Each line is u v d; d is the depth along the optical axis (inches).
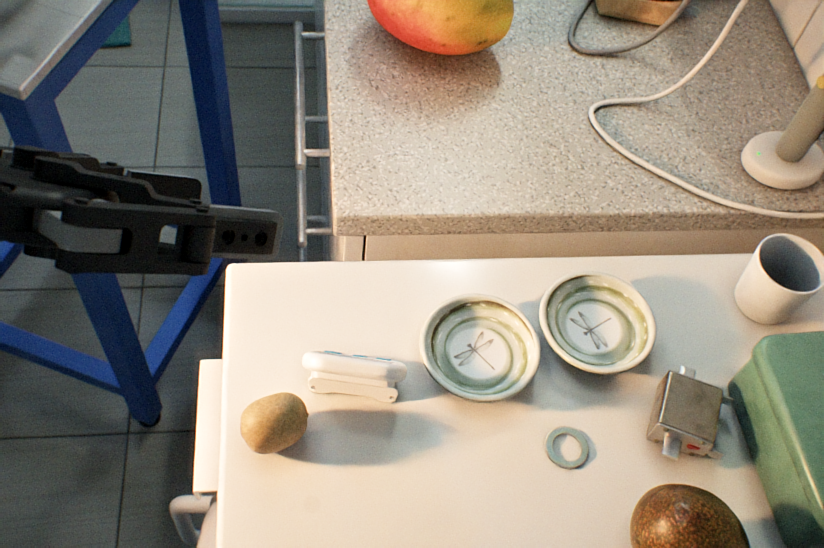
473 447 26.10
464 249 32.35
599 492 25.69
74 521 56.37
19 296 65.04
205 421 29.20
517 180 31.54
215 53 48.72
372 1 32.83
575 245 32.76
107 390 57.15
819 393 24.83
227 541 23.91
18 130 35.24
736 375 27.25
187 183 17.29
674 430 25.79
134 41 80.85
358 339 27.76
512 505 25.22
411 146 31.97
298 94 39.58
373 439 25.94
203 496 37.63
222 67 50.31
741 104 34.83
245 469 25.07
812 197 32.42
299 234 42.51
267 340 27.44
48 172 13.38
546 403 27.13
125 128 75.00
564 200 31.22
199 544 33.09
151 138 74.66
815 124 30.45
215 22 47.35
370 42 34.81
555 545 24.69
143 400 56.31
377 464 25.53
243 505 24.49
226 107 52.93
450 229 31.05
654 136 33.40
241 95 78.36
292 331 27.70
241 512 24.38
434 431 26.27
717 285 30.26
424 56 34.66
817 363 25.39
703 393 26.53
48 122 35.42
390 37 35.08
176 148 74.29
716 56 36.29
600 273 28.93
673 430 25.81
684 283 30.18
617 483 25.89
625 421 27.04
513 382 26.82
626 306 28.84
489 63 34.78
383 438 25.99
